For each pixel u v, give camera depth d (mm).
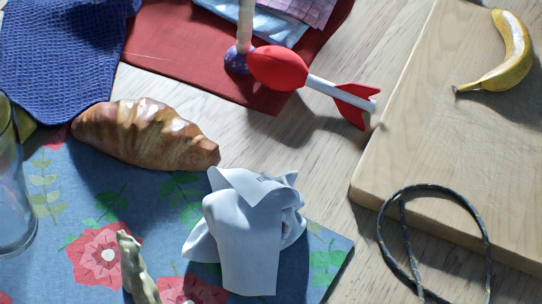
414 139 760
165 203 703
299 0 889
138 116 704
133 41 850
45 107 765
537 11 968
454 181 728
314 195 730
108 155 726
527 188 731
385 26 909
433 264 689
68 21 847
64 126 754
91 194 702
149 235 678
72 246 662
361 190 711
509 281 682
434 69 833
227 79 822
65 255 655
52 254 654
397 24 914
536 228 698
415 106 791
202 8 899
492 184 730
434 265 688
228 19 875
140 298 607
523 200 720
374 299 659
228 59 828
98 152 735
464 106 799
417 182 723
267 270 639
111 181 714
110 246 665
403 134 763
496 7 899
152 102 725
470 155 753
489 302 660
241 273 634
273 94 813
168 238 678
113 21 841
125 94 795
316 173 748
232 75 827
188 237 669
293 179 696
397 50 881
